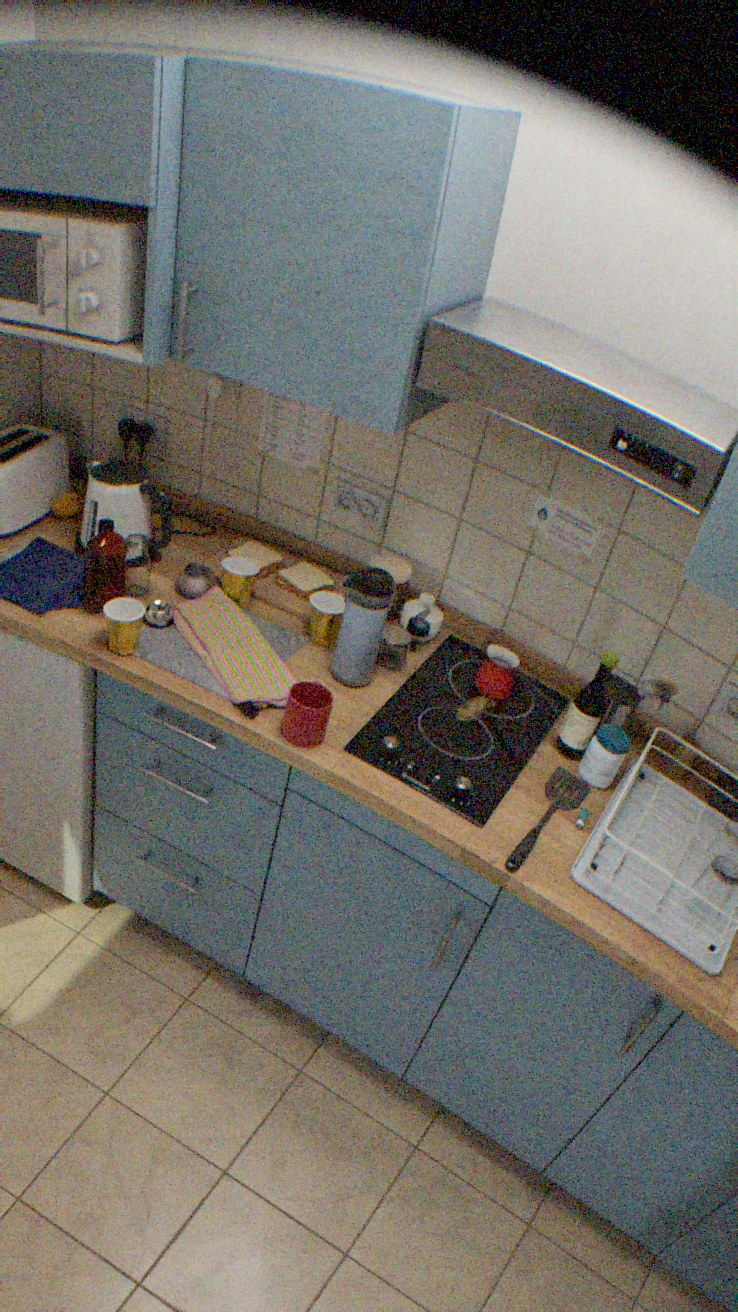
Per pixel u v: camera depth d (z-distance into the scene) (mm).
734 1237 1981
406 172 931
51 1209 2384
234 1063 2536
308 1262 2334
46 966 2650
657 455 1124
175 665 1858
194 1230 2365
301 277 1200
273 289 1247
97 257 1290
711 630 1542
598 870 1673
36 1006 2599
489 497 1637
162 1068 2530
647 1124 1937
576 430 1181
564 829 1714
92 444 2099
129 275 1335
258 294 1270
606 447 1172
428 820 1708
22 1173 2419
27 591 1959
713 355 1087
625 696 1755
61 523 2086
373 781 1743
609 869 1676
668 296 1046
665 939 1608
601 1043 1867
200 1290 2309
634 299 1092
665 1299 2290
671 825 1600
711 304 1006
